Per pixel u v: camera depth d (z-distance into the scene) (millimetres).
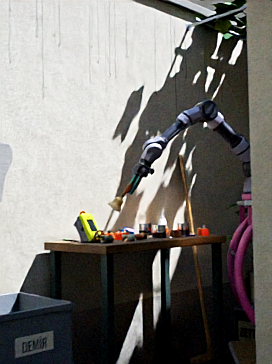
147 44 3104
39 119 2538
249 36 1506
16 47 2464
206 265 3409
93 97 2788
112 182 2857
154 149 2616
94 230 2387
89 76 2774
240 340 3213
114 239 2564
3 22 2420
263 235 1462
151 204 3067
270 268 1444
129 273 2917
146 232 2858
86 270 2702
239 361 2606
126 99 2961
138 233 2753
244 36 3688
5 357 1867
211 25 3416
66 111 2656
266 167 1458
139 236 2482
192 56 3402
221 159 3577
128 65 2984
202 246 3388
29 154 2489
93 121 2780
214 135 3533
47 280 2529
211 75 3539
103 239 2317
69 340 2069
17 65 2463
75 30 2721
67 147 2650
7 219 2390
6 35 2429
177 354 3171
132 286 2929
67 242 2405
